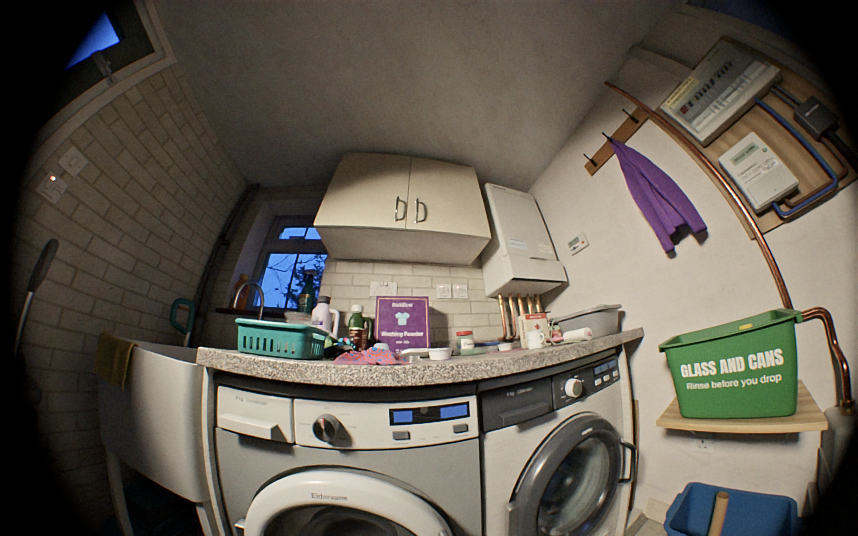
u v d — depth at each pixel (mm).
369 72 535
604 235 733
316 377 261
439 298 1025
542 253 972
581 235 855
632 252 595
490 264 1046
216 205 682
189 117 302
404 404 311
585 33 307
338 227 717
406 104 715
